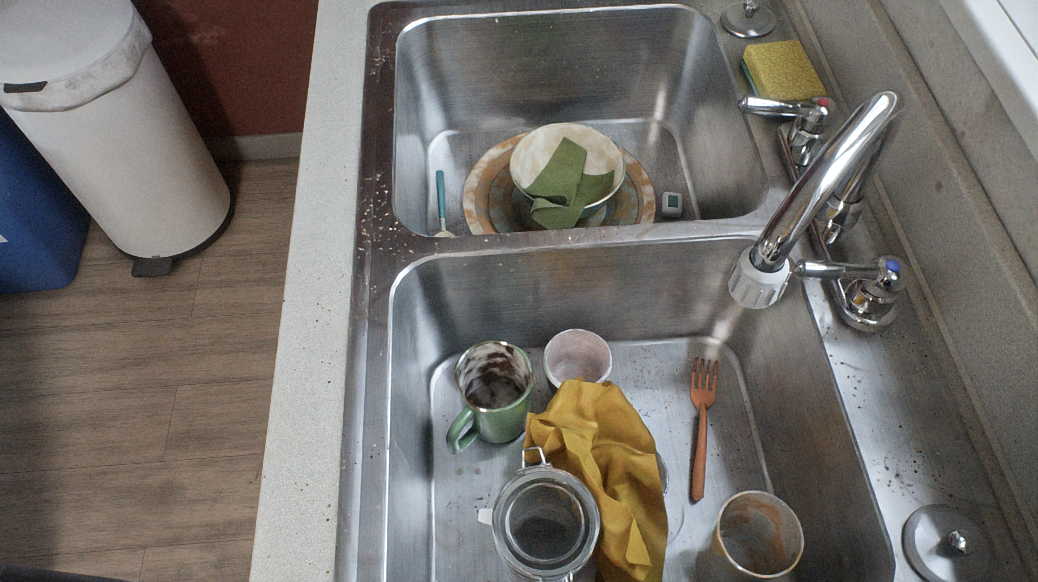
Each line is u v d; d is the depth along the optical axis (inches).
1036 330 21.67
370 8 36.17
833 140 18.93
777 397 29.44
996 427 23.71
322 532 22.39
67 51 52.97
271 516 22.67
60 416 63.20
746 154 31.74
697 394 32.33
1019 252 23.26
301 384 25.10
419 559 26.96
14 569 2.94
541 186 37.88
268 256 72.28
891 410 24.35
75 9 54.85
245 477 60.18
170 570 56.24
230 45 67.18
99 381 64.99
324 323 26.41
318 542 22.23
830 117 28.37
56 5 55.02
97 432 62.38
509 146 39.66
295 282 27.38
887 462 23.39
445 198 38.73
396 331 27.08
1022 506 22.63
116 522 58.25
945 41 26.24
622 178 35.52
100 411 63.43
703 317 32.84
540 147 38.01
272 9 64.36
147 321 68.32
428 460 30.79
